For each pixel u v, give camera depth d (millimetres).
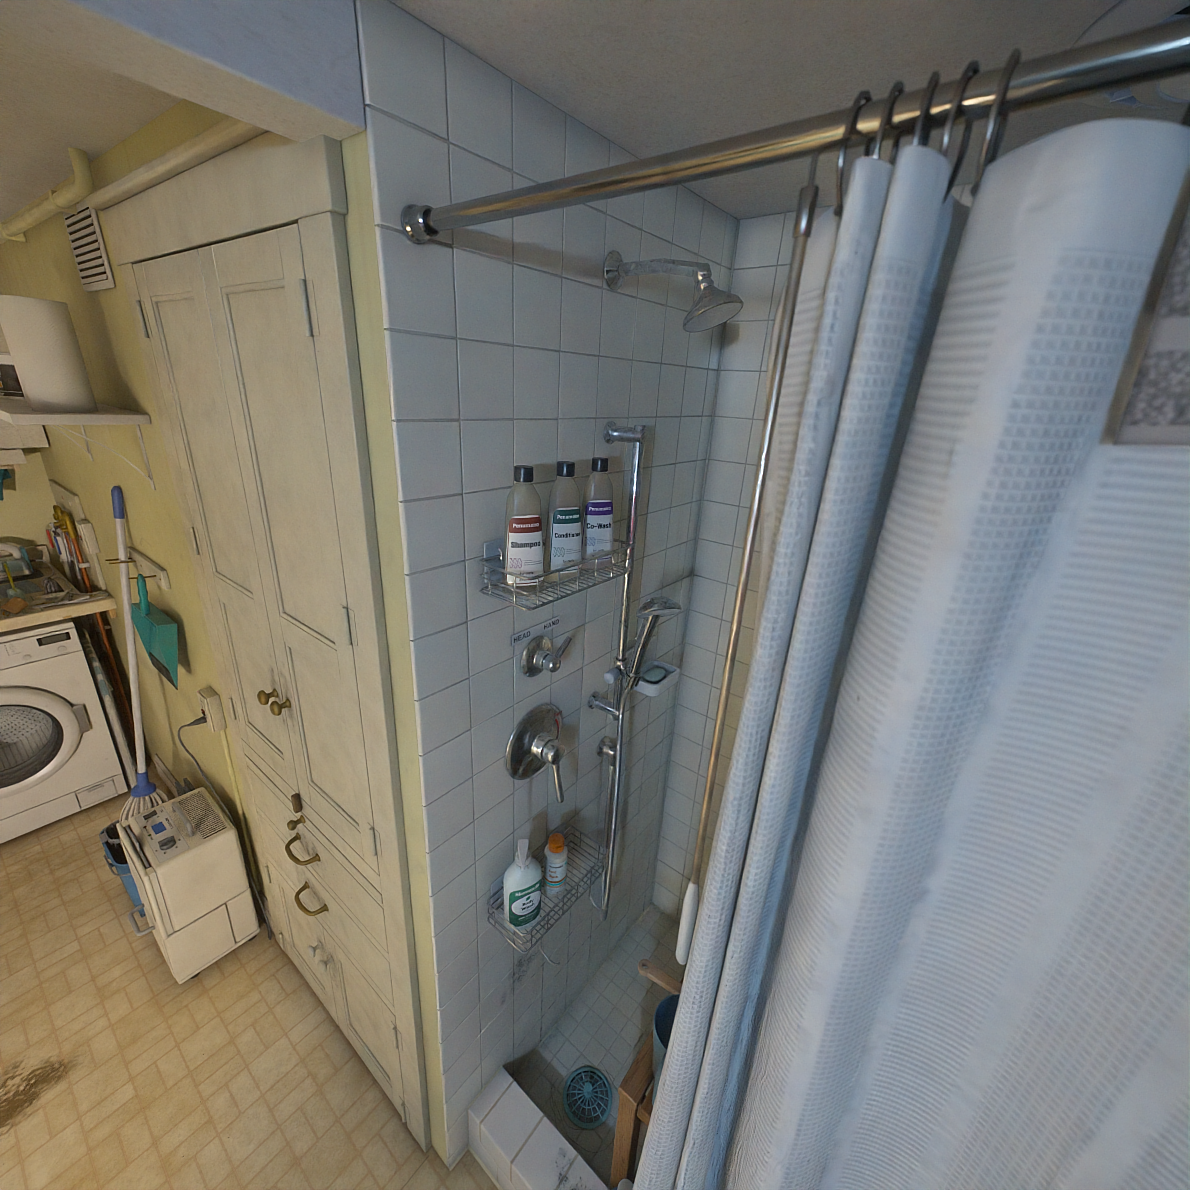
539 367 884
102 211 1169
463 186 702
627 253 977
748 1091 645
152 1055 1551
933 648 380
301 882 1487
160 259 999
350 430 748
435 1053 1218
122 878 1857
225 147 745
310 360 766
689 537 1470
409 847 1030
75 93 847
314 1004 1683
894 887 467
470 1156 1379
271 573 1062
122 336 1305
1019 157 303
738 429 1355
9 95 873
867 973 504
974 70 334
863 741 435
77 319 1500
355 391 730
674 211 1049
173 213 908
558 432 960
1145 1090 414
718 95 732
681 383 1231
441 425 769
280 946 1845
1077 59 301
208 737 1827
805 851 527
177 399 1146
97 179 1138
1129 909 406
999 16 569
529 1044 1526
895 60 644
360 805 1079
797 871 548
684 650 1630
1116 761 393
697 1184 672
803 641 419
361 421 747
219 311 904
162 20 465
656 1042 1084
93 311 1393
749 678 465
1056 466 340
